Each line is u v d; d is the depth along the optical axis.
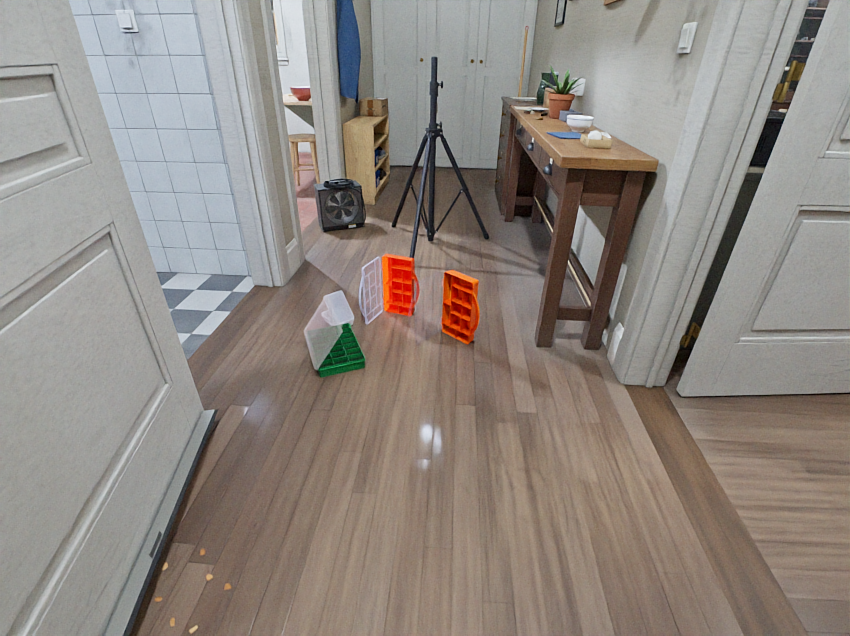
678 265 1.398
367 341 1.882
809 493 1.248
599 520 1.170
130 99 1.959
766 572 1.050
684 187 1.275
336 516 1.166
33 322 0.741
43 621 0.712
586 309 1.784
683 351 1.864
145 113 1.987
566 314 1.802
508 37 4.139
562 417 1.507
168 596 0.979
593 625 0.948
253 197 2.048
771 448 1.397
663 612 0.971
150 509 1.074
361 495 1.224
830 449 1.395
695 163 1.233
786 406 1.572
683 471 1.315
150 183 2.162
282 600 0.980
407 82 4.399
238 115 1.860
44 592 0.731
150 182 2.160
